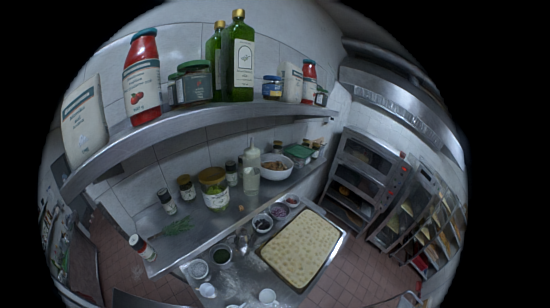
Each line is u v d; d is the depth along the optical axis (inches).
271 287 25.65
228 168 19.09
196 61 5.12
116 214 12.71
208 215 17.38
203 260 28.01
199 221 16.60
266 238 35.11
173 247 13.59
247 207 18.58
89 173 3.28
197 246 14.02
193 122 6.91
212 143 19.48
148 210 16.62
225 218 17.11
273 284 26.15
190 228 15.73
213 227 16.04
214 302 22.61
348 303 41.97
